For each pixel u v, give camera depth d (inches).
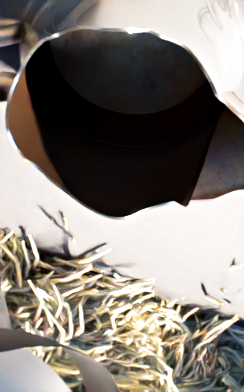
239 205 11.39
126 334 11.84
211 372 12.61
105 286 12.09
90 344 11.83
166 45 9.86
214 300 12.12
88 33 9.86
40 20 8.50
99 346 11.57
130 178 9.11
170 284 12.25
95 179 9.02
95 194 8.78
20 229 11.94
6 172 11.43
